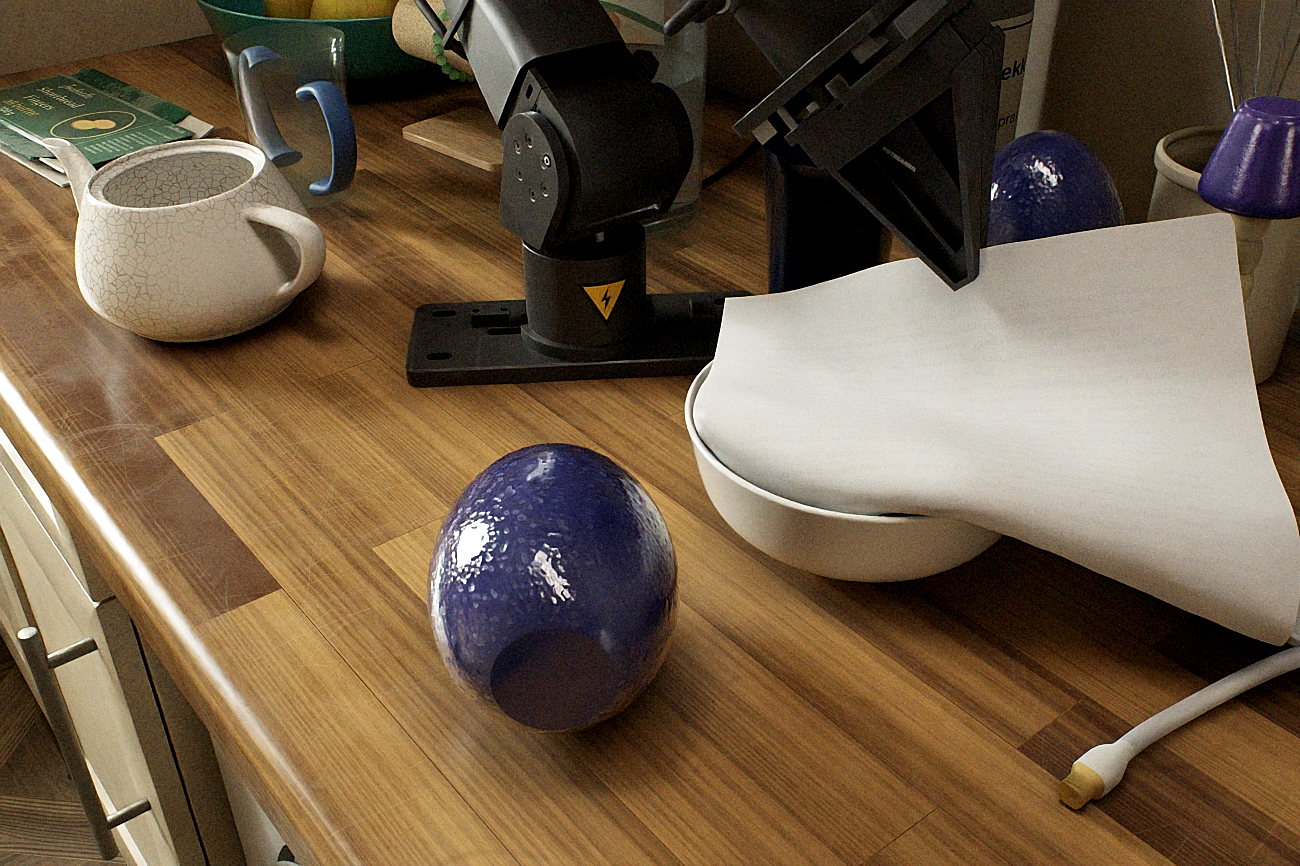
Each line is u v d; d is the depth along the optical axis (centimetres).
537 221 61.4
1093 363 51.1
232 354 69.0
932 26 45.1
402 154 93.1
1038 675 48.2
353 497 58.0
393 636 50.3
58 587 91.6
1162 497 45.2
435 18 63.8
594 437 61.9
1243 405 49.0
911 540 47.2
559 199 59.1
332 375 67.0
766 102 46.5
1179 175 60.7
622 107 59.3
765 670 48.5
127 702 84.7
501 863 41.3
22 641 82.2
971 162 48.0
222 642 50.1
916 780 44.0
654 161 60.2
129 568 54.4
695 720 46.4
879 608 51.4
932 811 42.9
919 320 53.7
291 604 51.9
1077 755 44.9
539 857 41.5
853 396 52.1
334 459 60.6
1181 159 65.0
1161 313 50.6
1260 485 46.2
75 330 71.3
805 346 55.6
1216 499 45.4
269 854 86.3
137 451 61.3
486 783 44.1
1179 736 45.6
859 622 50.7
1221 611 44.4
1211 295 50.1
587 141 58.1
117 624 81.5
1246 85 70.1
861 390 52.8
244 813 88.4
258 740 46.0
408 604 51.9
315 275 67.0
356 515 56.9
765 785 43.9
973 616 51.0
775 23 46.8
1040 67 80.0
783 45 47.3
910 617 51.0
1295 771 44.2
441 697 47.5
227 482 59.1
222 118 99.7
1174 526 44.2
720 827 42.4
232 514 57.0
